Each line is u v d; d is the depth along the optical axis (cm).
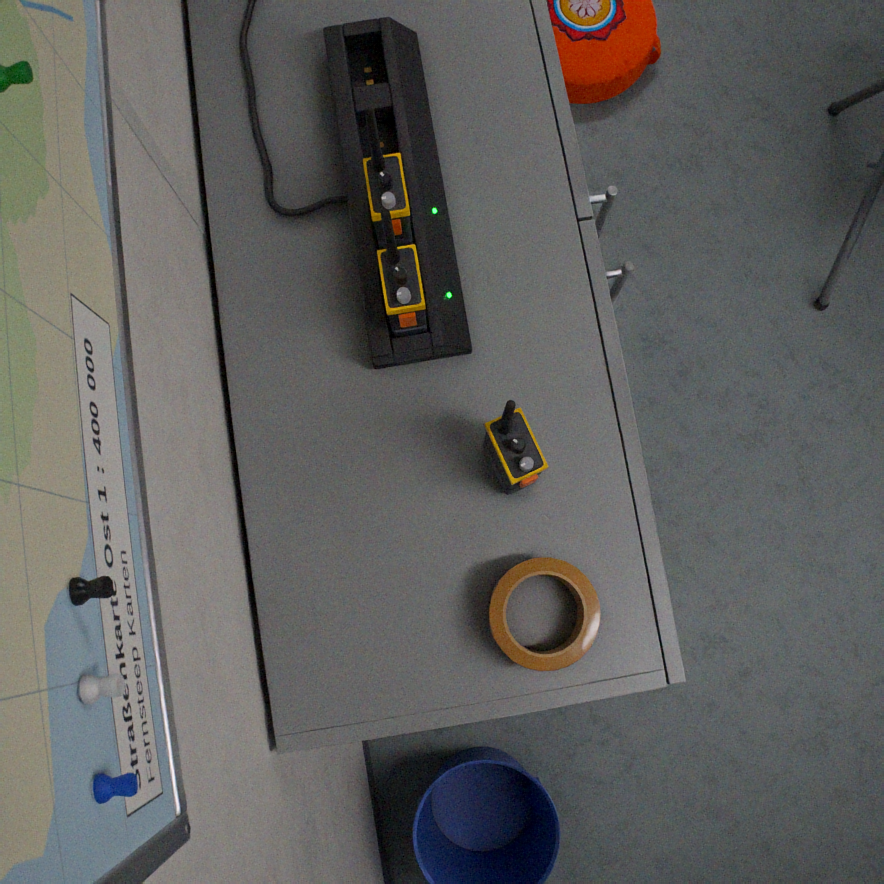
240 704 83.9
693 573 179.1
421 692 92.1
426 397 97.1
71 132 57.4
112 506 55.2
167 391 77.0
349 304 98.7
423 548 94.4
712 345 186.7
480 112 102.5
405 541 94.6
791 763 173.0
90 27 64.2
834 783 172.3
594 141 194.2
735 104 195.8
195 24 104.5
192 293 91.7
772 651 176.6
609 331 98.5
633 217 191.3
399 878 169.6
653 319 187.6
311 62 103.6
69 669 44.9
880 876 169.2
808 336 187.1
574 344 98.0
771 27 199.1
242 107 102.6
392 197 85.3
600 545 94.5
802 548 179.9
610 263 189.6
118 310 61.9
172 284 84.1
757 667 176.1
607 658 92.6
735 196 192.2
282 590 93.7
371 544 94.5
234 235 100.1
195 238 96.8
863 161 193.7
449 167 101.4
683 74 197.0
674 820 171.3
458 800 171.6
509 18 104.5
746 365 186.1
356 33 98.8
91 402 54.4
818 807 171.6
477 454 96.1
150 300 75.9
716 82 196.7
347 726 91.5
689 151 193.9
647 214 191.4
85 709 46.0
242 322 98.4
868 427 184.0
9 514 41.3
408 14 104.6
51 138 53.7
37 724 40.3
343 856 125.0
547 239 100.0
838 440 183.5
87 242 57.9
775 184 192.7
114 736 49.1
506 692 92.1
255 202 100.7
